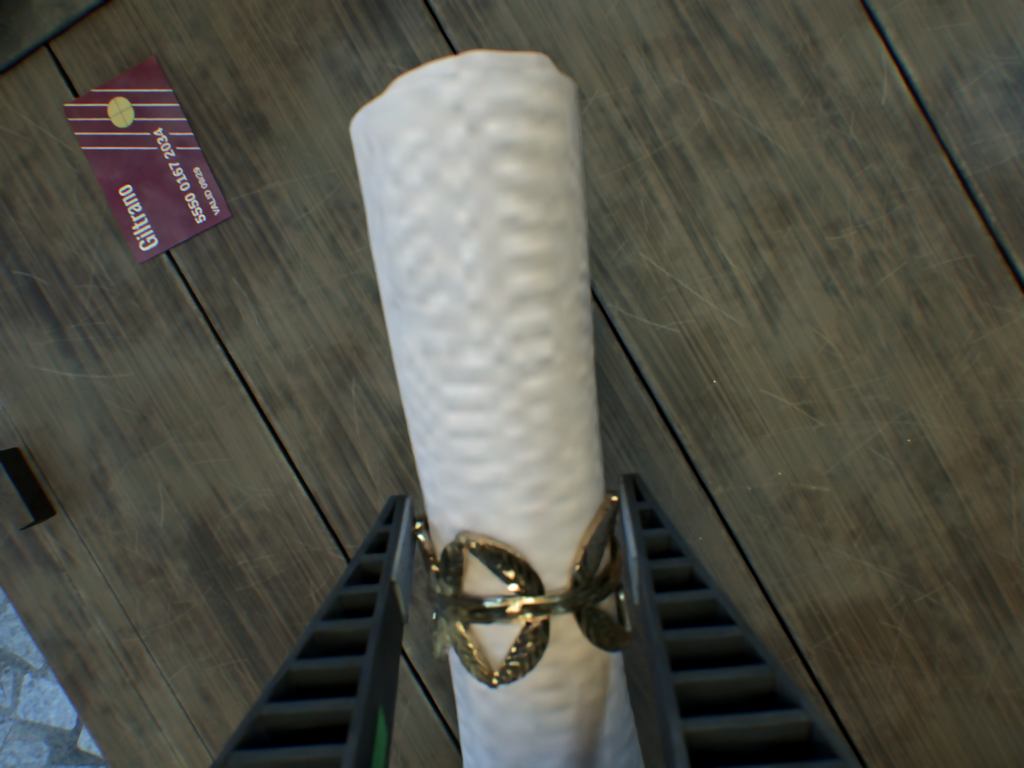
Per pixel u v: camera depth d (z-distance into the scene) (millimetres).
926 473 391
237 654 426
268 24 399
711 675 147
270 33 400
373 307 406
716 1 382
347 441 412
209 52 403
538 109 164
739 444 397
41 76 410
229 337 413
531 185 166
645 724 411
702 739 140
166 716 432
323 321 408
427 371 180
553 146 168
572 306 178
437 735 420
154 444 421
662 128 388
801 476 395
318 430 413
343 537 416
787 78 382
